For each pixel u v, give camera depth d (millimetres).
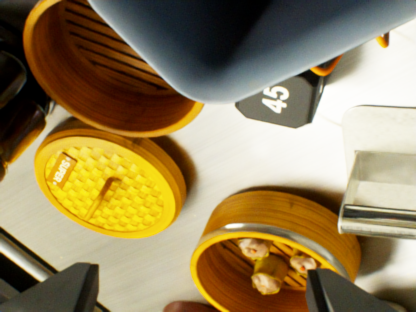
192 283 976
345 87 722
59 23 748
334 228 809
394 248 839
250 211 808
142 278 998
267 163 810
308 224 796
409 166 755
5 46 780
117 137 811
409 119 721
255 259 898
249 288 908
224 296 887
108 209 874
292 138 779
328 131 760
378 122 733
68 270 206
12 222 996
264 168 816
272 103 676
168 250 947
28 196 953
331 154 778
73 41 759
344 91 725
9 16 777
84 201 878
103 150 820
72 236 981
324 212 812
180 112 731
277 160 803
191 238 921
